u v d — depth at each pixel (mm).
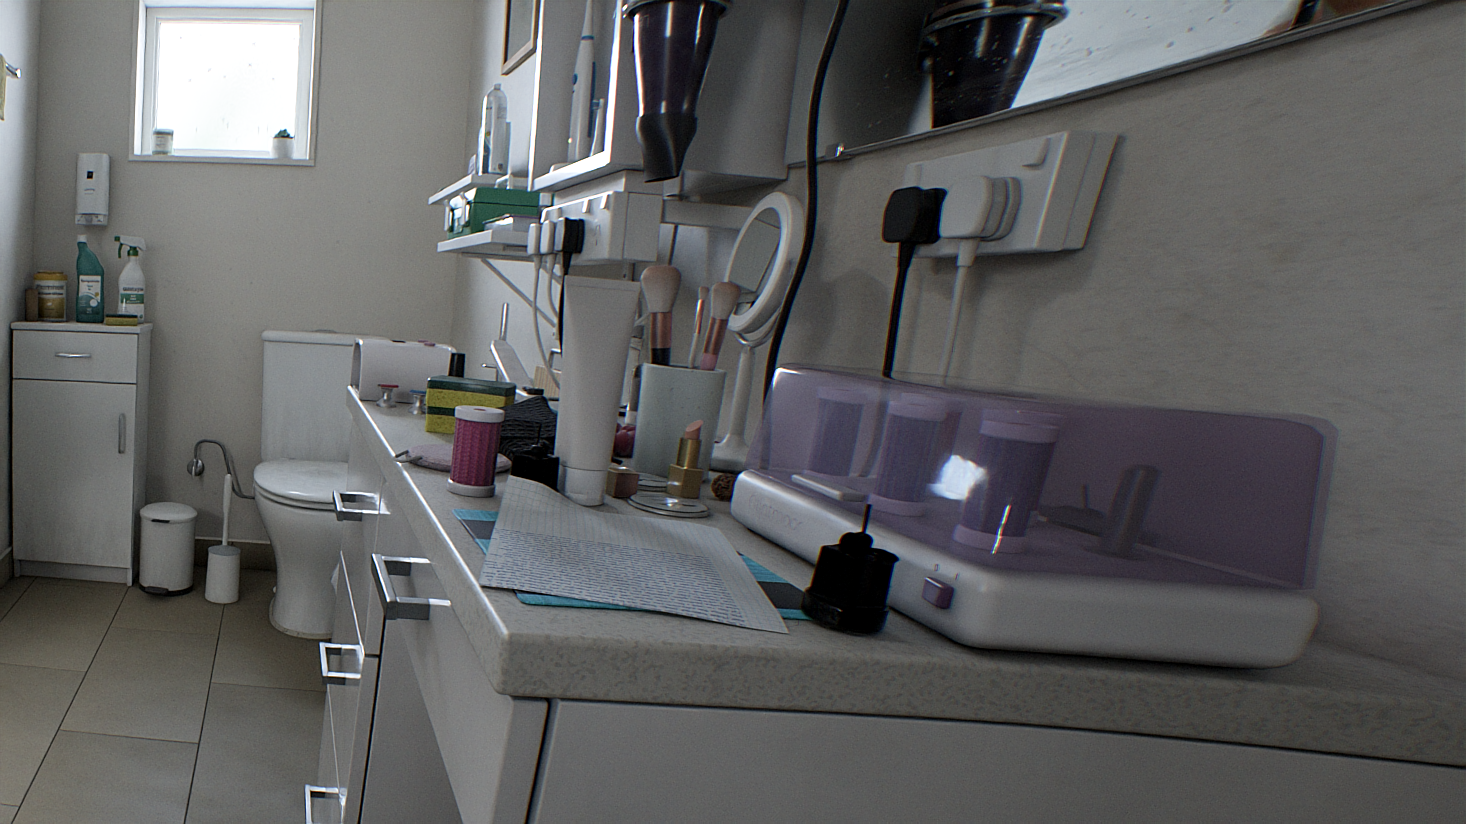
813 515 478
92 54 2677
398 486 725
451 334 2735
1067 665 351
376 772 991
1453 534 363
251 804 1641
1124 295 496
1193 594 340
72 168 2772
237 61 2770
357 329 2784
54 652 2288
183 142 2855
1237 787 351
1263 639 339
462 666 492
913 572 391
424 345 1150
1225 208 448
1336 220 406
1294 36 420
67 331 2632
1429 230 377
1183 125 471
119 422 2628
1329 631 397
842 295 770
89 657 2267
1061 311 536
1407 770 341
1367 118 400
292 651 2349
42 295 2731
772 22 827
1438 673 365
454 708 503
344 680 1133
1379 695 337
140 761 1781
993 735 359
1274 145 431
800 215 697
